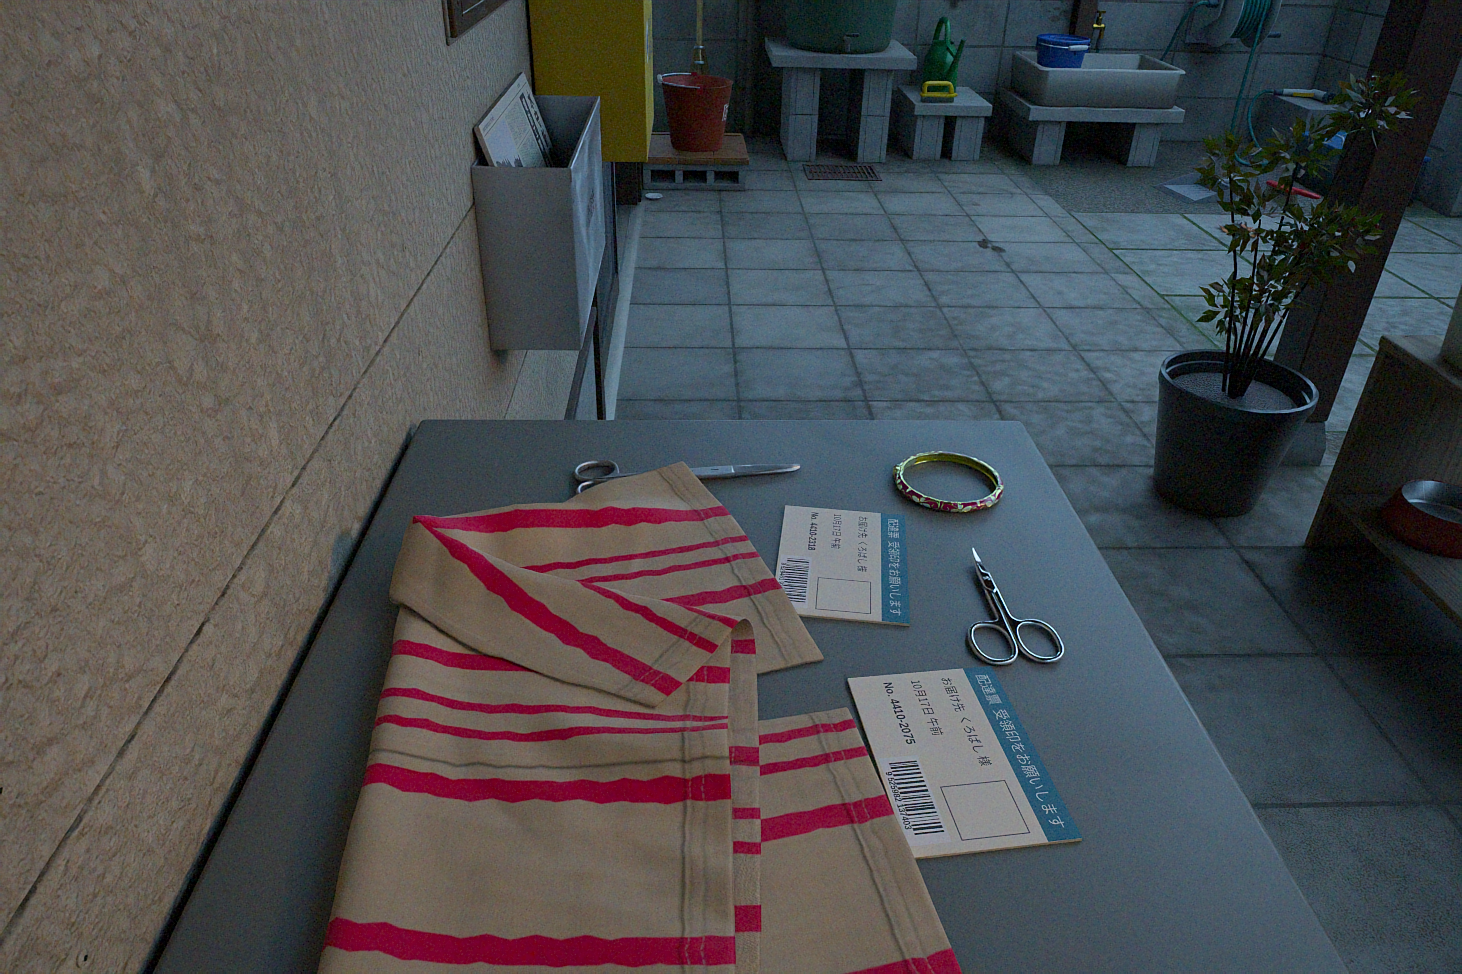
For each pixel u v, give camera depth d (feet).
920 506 1.967
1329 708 4.972
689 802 1.304
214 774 1.301
